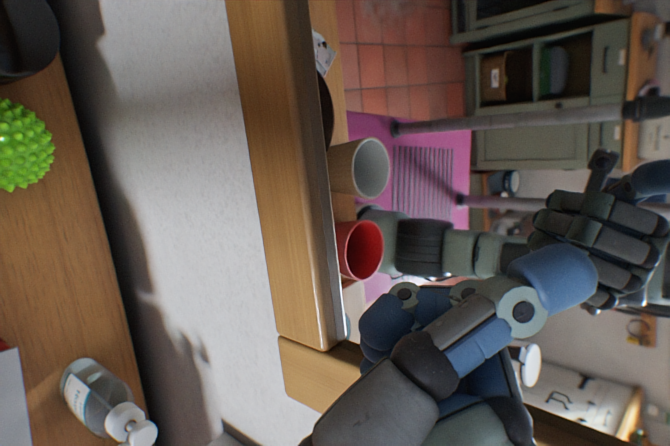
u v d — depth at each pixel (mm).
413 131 234
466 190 222
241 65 293
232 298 427
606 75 172
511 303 118
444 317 125
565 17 177
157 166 463
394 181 250
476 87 206
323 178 287
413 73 225
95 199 536
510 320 118
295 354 333
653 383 189
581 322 201
